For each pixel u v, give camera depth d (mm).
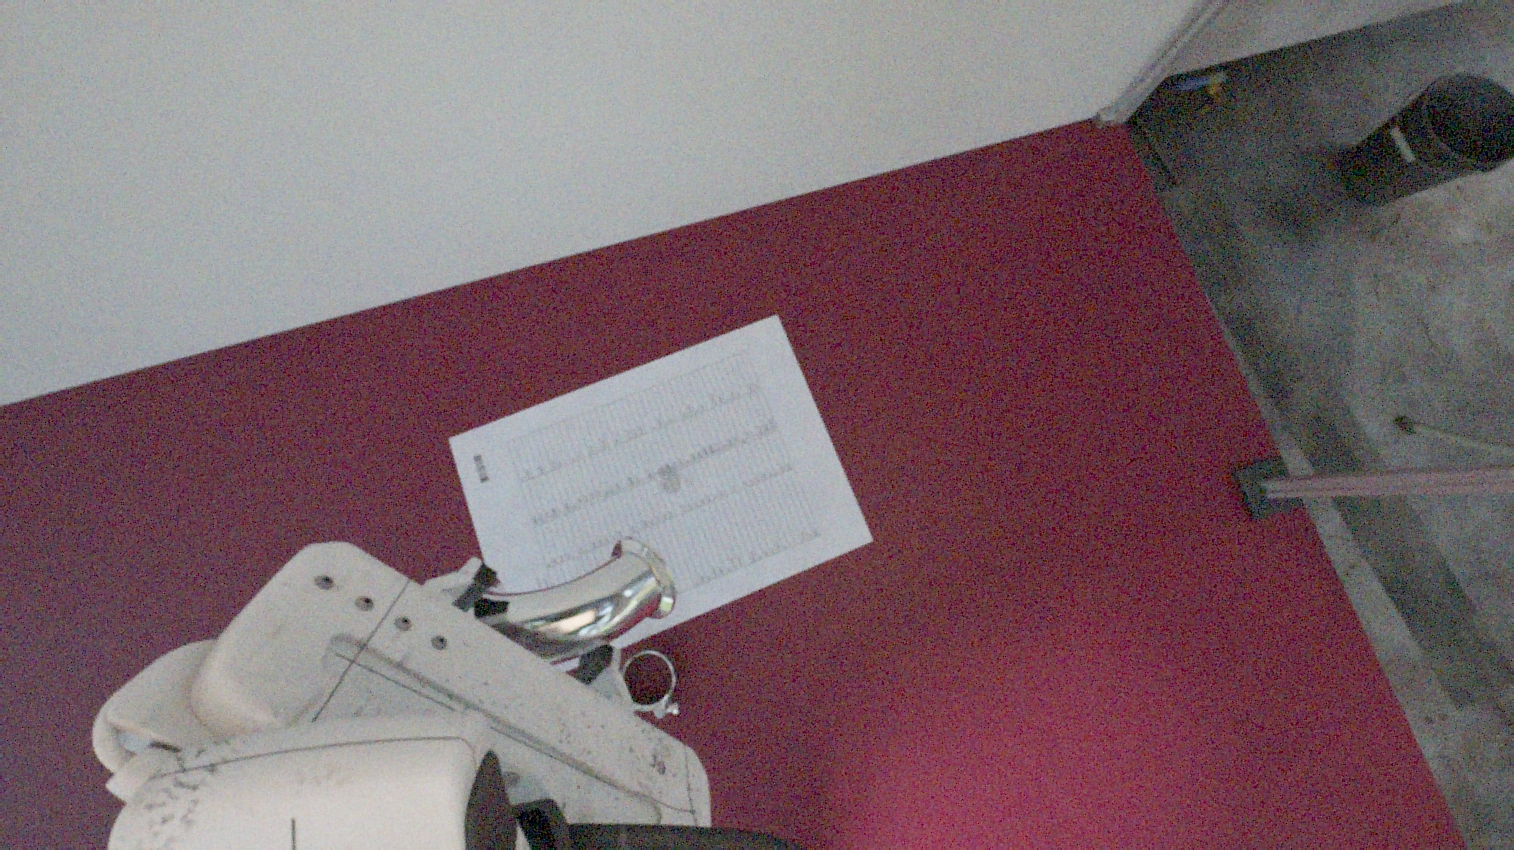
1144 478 662
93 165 403
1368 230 1538
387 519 637
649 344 684
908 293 703
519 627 263
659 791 237
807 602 627
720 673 611
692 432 663
